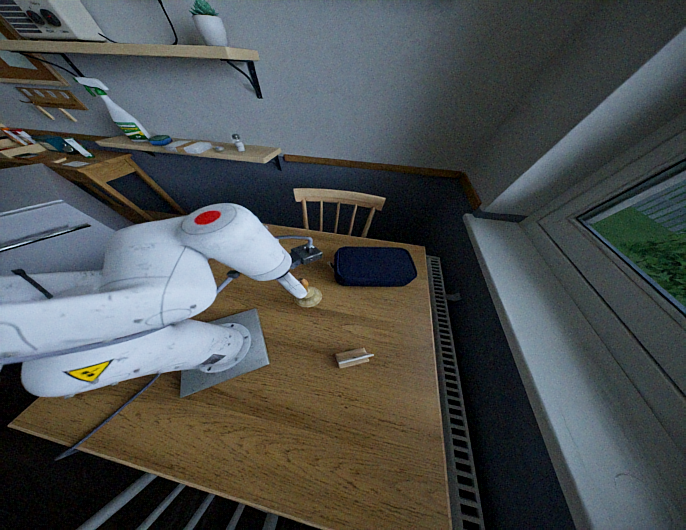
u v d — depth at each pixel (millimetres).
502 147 637
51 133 1136
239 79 716
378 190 1054
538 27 489
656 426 287
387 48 572
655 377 306
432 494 289
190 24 608
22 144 1118
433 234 1031
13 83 906
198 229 162
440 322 603
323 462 310
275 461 309
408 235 1361
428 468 308
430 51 561
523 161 525
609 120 387
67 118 1026
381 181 998
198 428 334
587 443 271
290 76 678
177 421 340
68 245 725
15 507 650
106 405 352
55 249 708
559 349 363
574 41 467
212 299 171
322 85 683
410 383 391
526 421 342
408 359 423
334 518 272
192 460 307
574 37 470
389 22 528
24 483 687
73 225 667
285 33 586
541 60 536
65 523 631
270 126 852
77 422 335
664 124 377
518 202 595
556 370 337
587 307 415
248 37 609
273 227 748
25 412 342
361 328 470
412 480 299
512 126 615
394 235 1392
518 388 372
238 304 507
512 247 571
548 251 533
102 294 114
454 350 543
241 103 789
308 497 284
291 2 530
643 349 329
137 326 136
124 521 637
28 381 147
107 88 762
